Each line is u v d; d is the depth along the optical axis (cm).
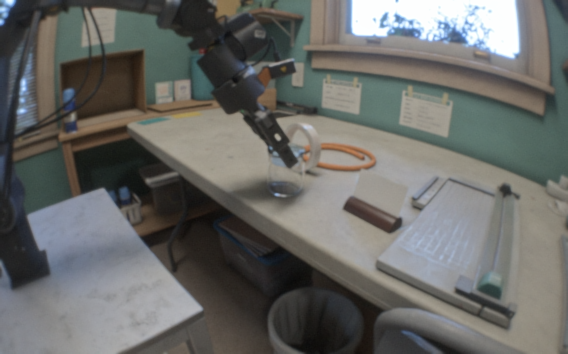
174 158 67.9
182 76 172.5
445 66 78.2
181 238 160.2
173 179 149.4
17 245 25.2
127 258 37.0
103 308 27.4
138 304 29.3
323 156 70.7
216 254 148.9
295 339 91.1
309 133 55.3
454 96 80.4
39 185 122.9
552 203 48.7
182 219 127.4
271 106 130.6
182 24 31.6
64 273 31.1
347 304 80.7
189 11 31.4
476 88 72.2
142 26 139.4
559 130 51.8
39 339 19.0
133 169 169.8
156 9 29.4
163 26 31.6
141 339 24.6
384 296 30.0
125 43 136.5
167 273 35.3
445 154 80.6
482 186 53.0
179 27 33.0
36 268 28.6
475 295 22.9
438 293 26.0
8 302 21.1
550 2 33.9
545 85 49.8
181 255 145.5
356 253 34.7
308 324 88.2
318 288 86.1
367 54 99.5
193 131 92.2
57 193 133.9
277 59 40.9
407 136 98.8
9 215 23.0
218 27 34.9
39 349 17.6
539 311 20.2
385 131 105.4
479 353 14.8
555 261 28.0
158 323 27.2
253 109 40.2
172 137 84.9
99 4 24.6
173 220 152.0
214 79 38.6
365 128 106.4
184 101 158.3
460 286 24.5
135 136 97.1
